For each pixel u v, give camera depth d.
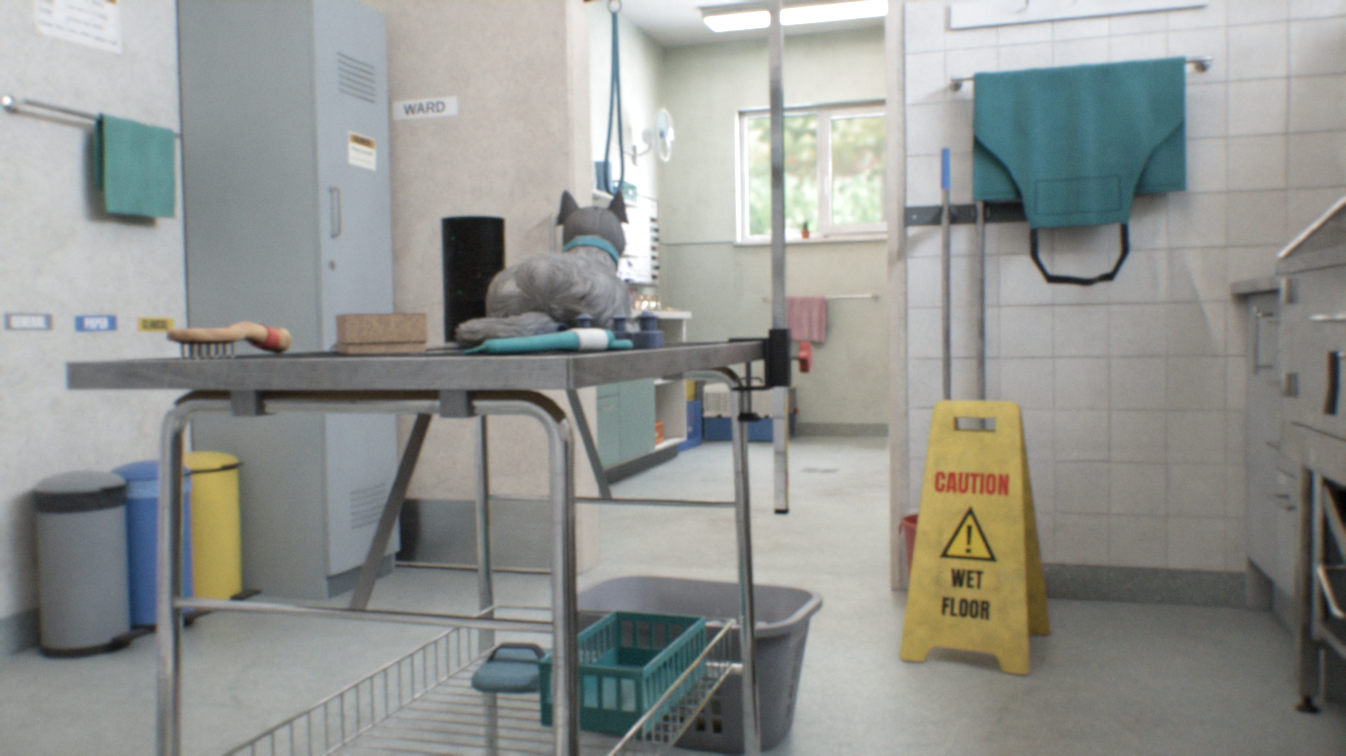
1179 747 2.075
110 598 2.820
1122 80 3.016
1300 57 2.967
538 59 3.559
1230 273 3.039
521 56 3.576
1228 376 3.052
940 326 3.272
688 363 1.292
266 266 3.341
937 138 3.251
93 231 3.090
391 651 2.788
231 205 3.368
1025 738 2.133
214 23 3.358
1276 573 2.699
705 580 2.376
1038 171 3.087
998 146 3.116
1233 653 2.651
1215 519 3.077
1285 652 2.652
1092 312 3.147
